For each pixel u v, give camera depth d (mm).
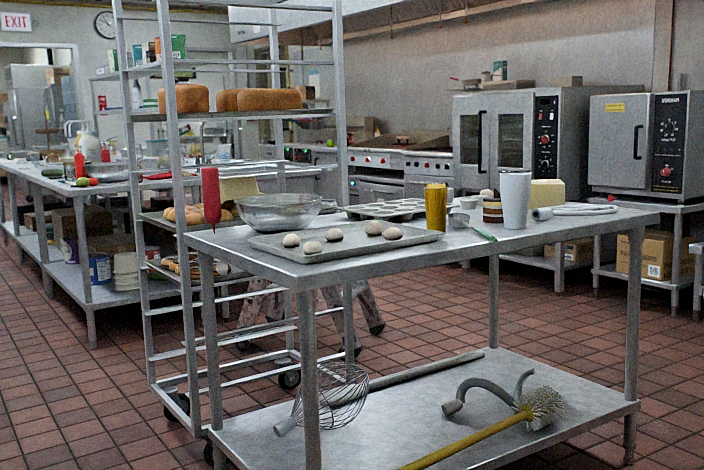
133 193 2691
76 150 5708
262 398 3099
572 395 2448
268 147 7882
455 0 6004
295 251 1826
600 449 2551
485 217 2175
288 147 7475
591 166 4310
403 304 4495
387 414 2343
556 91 4299
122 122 9040
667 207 3937
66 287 4210
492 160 4812
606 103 4165
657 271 4100
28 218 6470
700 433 2653
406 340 3797
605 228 2134
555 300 4470
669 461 2456
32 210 6794
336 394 2461
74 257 4843
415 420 2292
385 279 5167
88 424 2909
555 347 3614
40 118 10180
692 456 2487
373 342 3783
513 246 1926
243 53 9818
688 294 4481
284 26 6478
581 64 5219
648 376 3204
